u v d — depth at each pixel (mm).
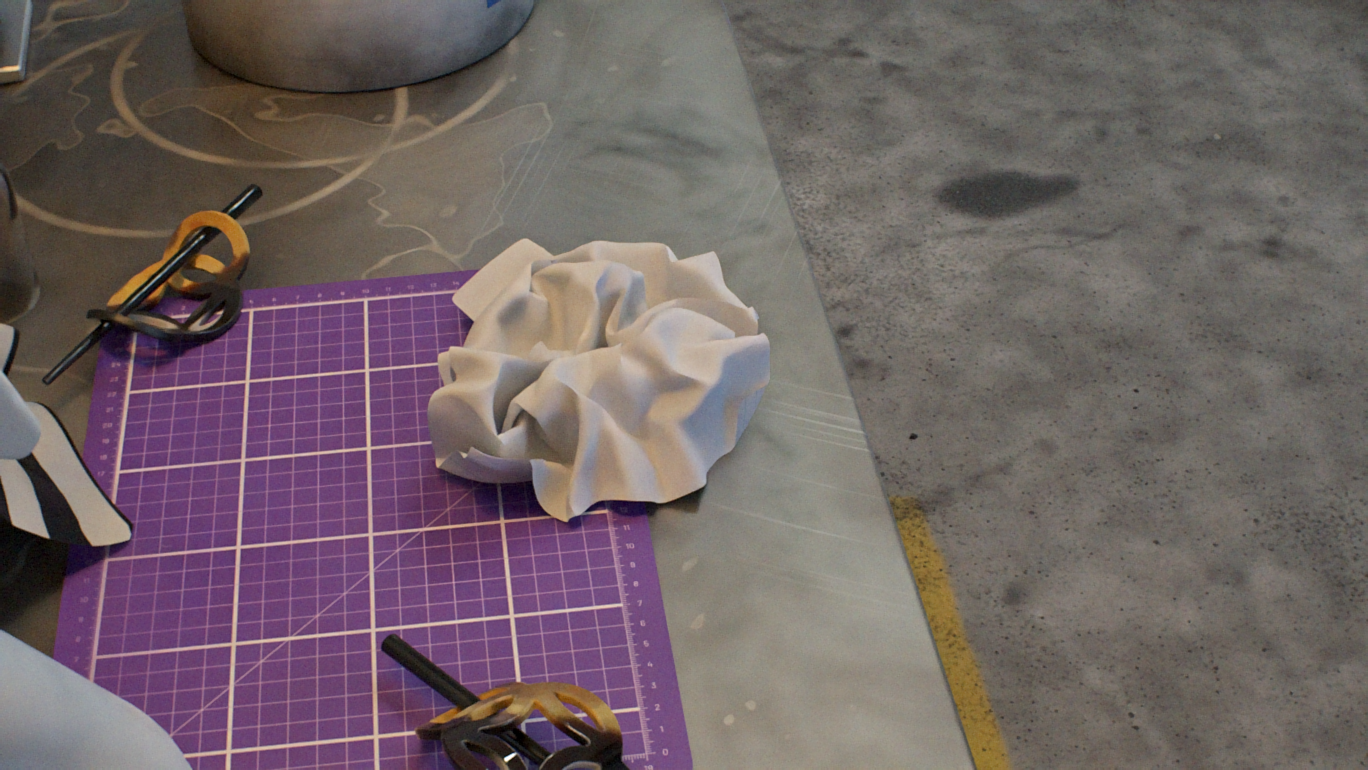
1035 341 2244
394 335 801
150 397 770
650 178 897
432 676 633
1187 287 2324
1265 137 2591
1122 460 2080
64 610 678
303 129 935
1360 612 1897
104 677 653
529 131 931
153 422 758
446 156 914
